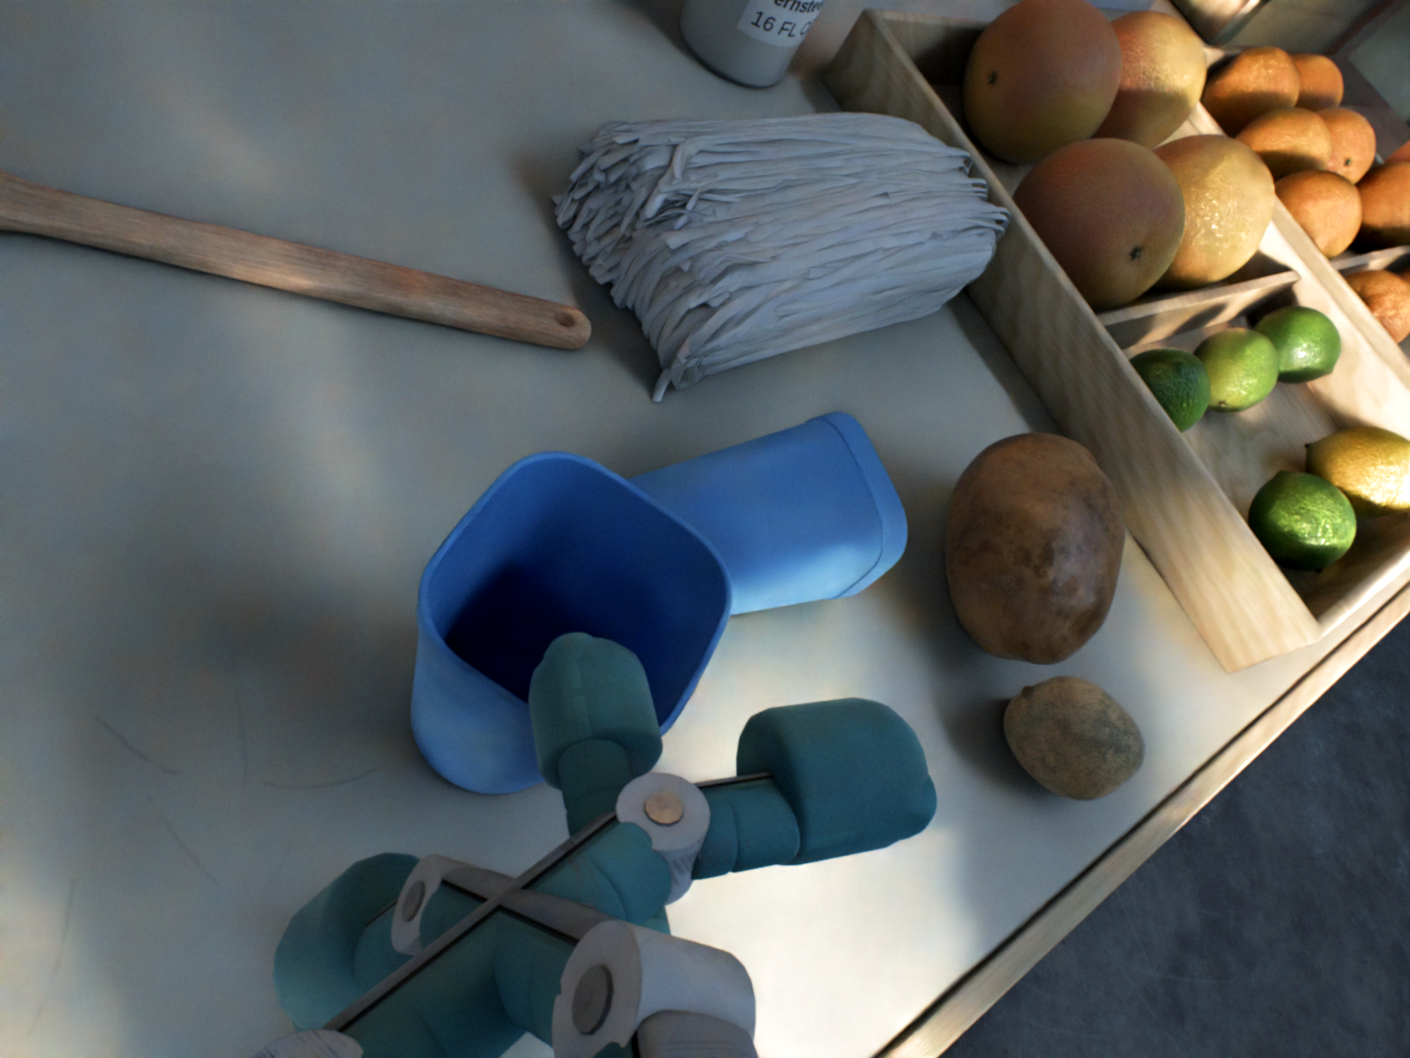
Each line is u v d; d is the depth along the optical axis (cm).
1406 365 61.7
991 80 54.1
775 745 12.8
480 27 43.0
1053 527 34.5
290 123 35.3
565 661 16.6
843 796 12.5
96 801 22.5
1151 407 44.2
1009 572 34.1
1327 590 48.3
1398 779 197.8
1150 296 59.1
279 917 23.0
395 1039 8.9
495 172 38.9
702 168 37.2
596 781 15.1
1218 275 55.2
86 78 32.2
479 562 23.2
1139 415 44.7
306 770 24.9
